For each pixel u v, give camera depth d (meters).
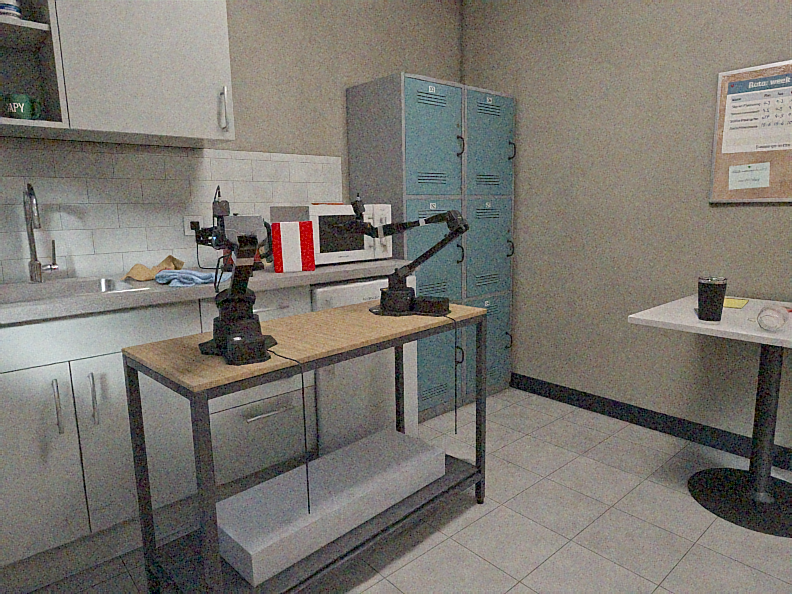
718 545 1.772
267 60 2.471
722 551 1.741
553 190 2.954
